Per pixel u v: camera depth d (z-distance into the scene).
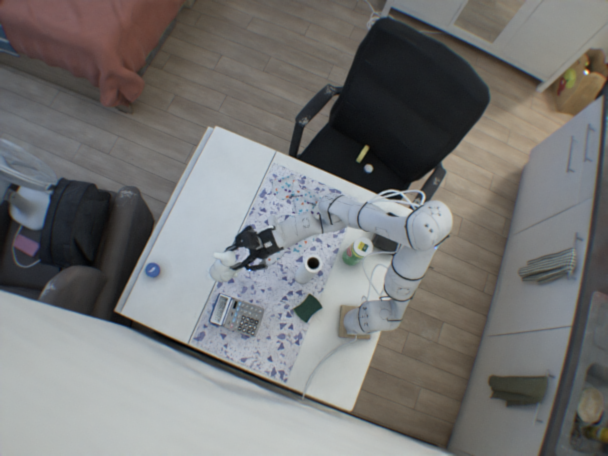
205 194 1.687
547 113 2.917
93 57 2.037
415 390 2.311
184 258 1.614
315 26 2.853
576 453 1.426
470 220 2.613
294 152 2.051
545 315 1.833
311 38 2.822
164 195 2.428
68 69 2.204
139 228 1.968
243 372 2.178
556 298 1.803
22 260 1.829
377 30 1.573
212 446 0.330
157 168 2.464
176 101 2.587
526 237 2.280
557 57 2.612
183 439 0.313
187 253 1.620
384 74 1.722
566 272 1.752
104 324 1.163
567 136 2.215
